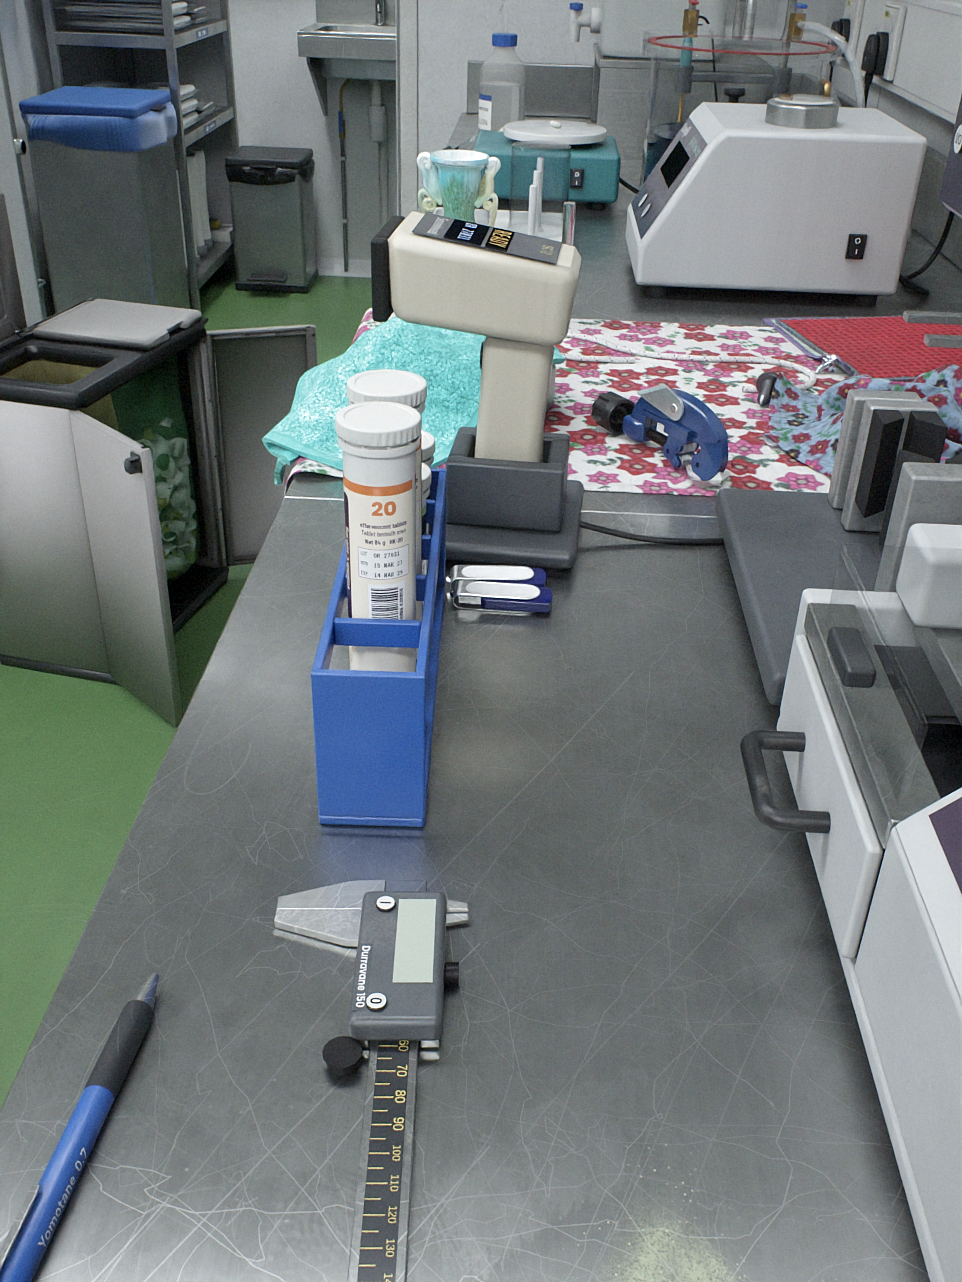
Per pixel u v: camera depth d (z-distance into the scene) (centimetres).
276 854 48.2
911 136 112.3
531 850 48.9
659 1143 37.4
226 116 425.4
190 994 41.9
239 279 437.8
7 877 172.9
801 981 43.3
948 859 35.0
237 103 436.8
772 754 55.1
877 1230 35.2
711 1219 35.2
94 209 346.4
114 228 348.9
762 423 91.4
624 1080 39.4
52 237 351.1
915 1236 35.1
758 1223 35.2
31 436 193.1
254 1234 34.5
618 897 46.7
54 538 202.2
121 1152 36.6
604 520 76.0
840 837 42.1
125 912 45.2
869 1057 38.8
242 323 405.7
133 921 44.8
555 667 60.9
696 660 61.9
